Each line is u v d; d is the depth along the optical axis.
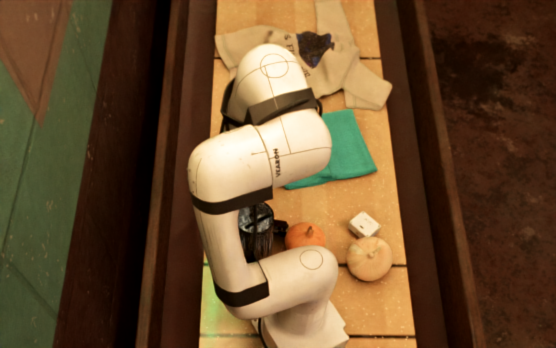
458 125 2.185
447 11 2.467
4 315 0.561
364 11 1.357
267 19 1.348
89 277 0.849
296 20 1.346
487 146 2.139
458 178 2.076
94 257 0.874
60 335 0.724
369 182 1.137
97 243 0.890
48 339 0.682
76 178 0.784
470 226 1.985
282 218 1.102
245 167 0.595
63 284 0.734
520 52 2.353
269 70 0.605
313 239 1.020
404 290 1.031
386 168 1.152
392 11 1.457
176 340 1.068
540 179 2.069
